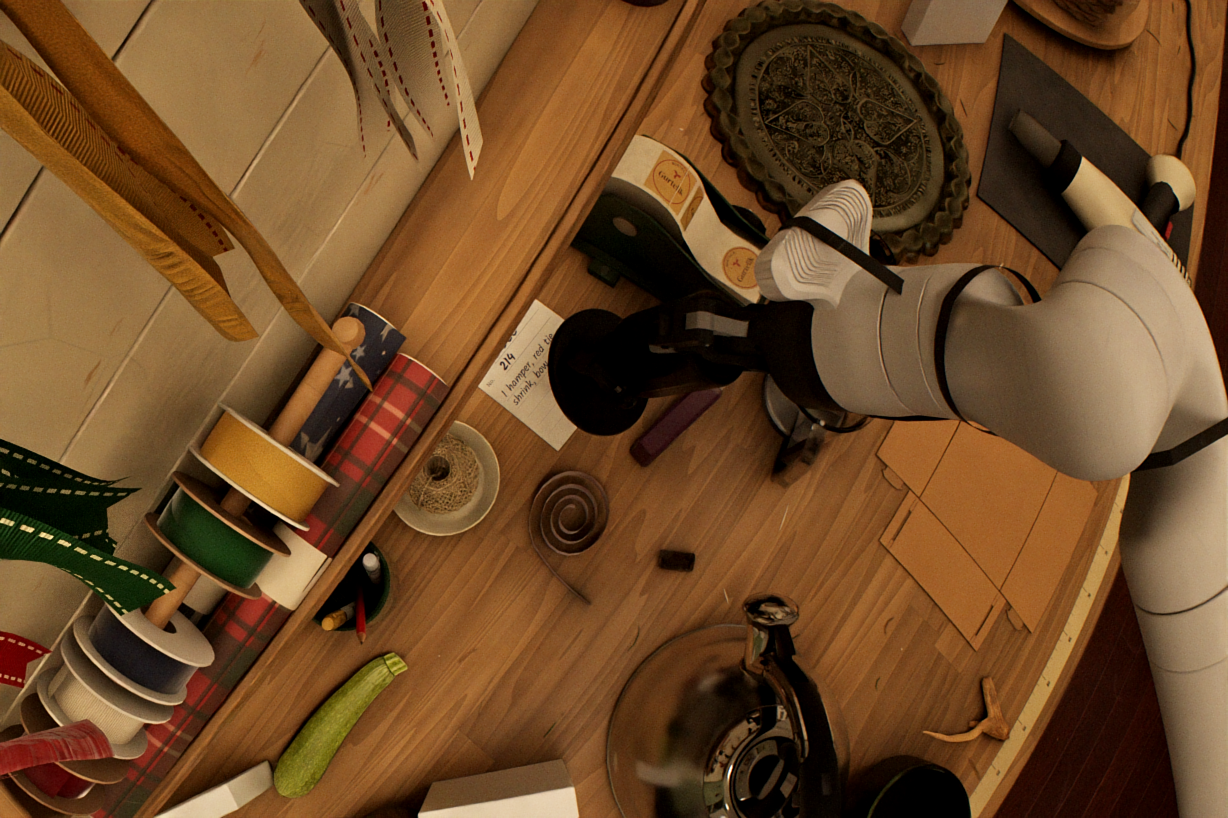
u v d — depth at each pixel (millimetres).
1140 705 519
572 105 382
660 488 565
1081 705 640
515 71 401
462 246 427
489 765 643
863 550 455
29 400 321
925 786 394
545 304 622
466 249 426
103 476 403
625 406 465
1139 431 80
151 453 423
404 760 687
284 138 318
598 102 372
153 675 421
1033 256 312
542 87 392
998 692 362
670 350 397
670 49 332
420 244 442
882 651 441
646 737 500
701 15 504
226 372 423
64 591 457
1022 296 329
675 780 456
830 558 474
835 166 444
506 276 412
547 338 621
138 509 456
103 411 365
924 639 416
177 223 254
